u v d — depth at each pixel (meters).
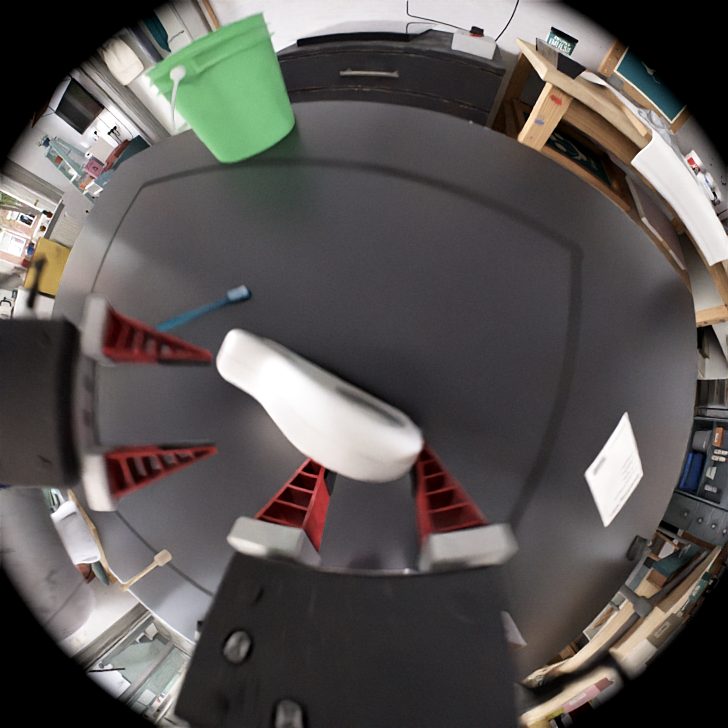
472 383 0.186
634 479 0.153
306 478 0.096
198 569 0.194
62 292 0.275
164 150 0.259
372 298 0.196
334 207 0.205
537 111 0.191
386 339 0.193
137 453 0.068
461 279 0.191
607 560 0.145
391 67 0.234
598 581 0.141
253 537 0.059
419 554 0.179
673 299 0.157
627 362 0.169
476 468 0.181
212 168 0.228
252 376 0.109
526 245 0.188
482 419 0.183
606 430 0.168
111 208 0.265
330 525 0.187
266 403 0.099
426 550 0.058
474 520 0.066
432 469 0.101
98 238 0.260
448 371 0.188
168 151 0.256
